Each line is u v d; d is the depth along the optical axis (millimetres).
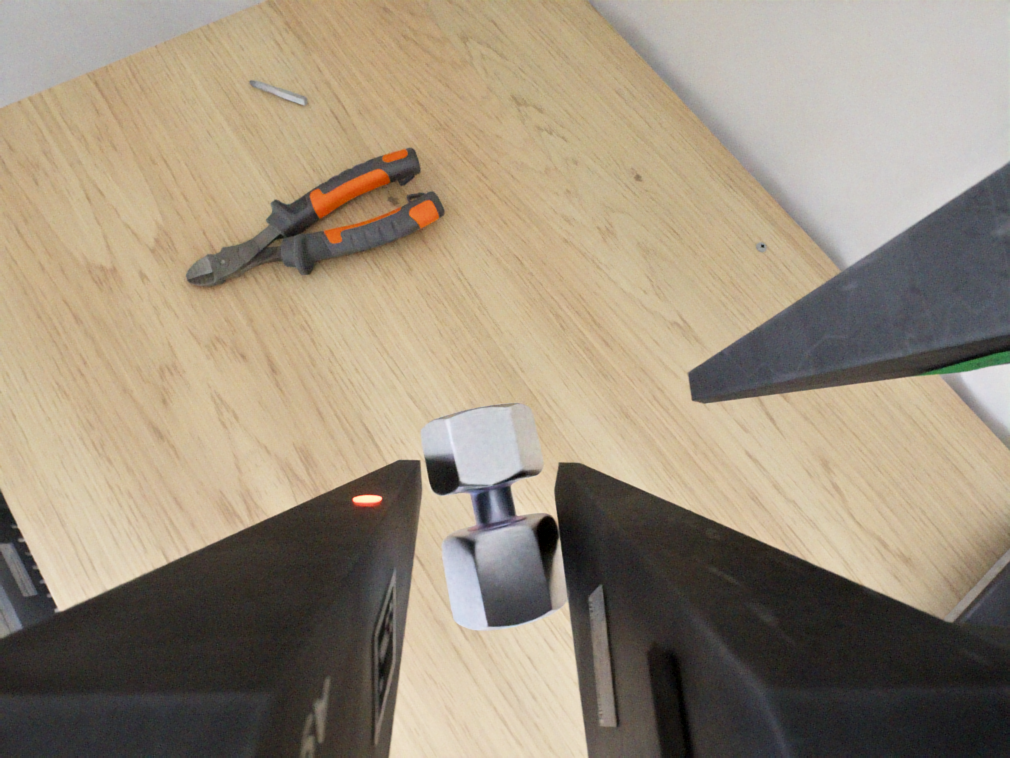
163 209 397
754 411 391
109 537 329
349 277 394
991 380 403
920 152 357
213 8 539
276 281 388
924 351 55
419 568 339
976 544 376
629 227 428
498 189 428
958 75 317
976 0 292
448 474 114
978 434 401
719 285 420
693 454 377
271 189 410
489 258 409
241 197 406
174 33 536
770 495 373
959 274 52
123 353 363
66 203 392
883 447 391
